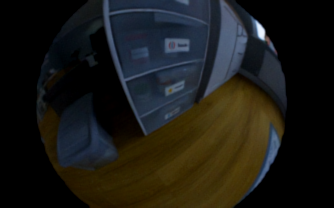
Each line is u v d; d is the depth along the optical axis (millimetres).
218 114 532
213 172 275
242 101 610
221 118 504
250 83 899
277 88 388
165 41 189
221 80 640
